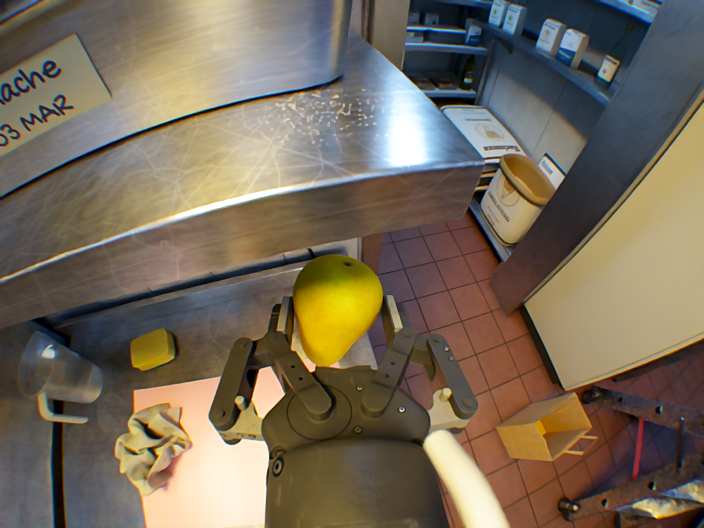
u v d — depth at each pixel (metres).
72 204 0.074
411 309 1.538
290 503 0.076
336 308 0.179
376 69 0.125
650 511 0.679
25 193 0.080
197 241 0.080
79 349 0.465
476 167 0.087
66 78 0.059
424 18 1.507
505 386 1.318
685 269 0.570
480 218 1.690
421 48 1.453
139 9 0.055
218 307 0.545
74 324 0.443
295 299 0.195
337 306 0.179
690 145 0.469
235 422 0.123
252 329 0.525
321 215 0.088
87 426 0.383
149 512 0.322
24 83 0.051
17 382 0.305
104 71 0.066
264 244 0.092
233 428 0.120
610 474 1.016
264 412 0.445
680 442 0.569
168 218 0.070
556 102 1.248
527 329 1.484
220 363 0.486
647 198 0.663
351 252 0.593
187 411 0.431
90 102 0.072
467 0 1.199
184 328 0.517
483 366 1.376
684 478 0.484
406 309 1.537
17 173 0.075
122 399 0.426
